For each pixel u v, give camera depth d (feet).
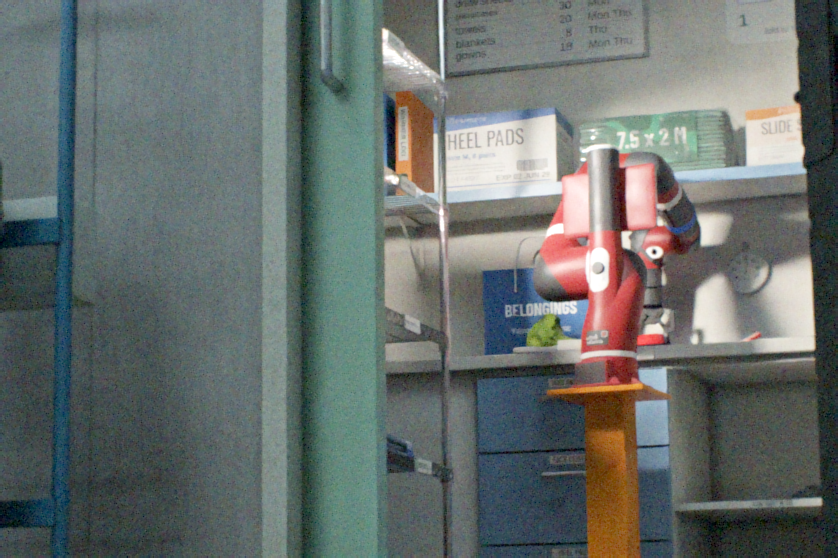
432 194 18.808
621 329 15.825
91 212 8.759
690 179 18.045
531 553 16.938
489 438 17.213
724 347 16.656
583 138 18.509
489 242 19.610
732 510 16.825
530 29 19.810
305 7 9.299
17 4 9.585
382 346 9.006
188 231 9.108
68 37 8.553
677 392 17.190
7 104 9.515
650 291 18.413
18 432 9.223
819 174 5.299
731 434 18.516
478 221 19.680
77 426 9.131
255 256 8.983
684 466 17.282
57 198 8.458
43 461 9.158
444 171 17.289
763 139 18.044
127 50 9.355
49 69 9.472
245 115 9.108
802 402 18.355
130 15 9.379
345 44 9.205
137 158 9.249
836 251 5.202
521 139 18.740
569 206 16.426
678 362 16.860
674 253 18.380
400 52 16.179
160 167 9.204
